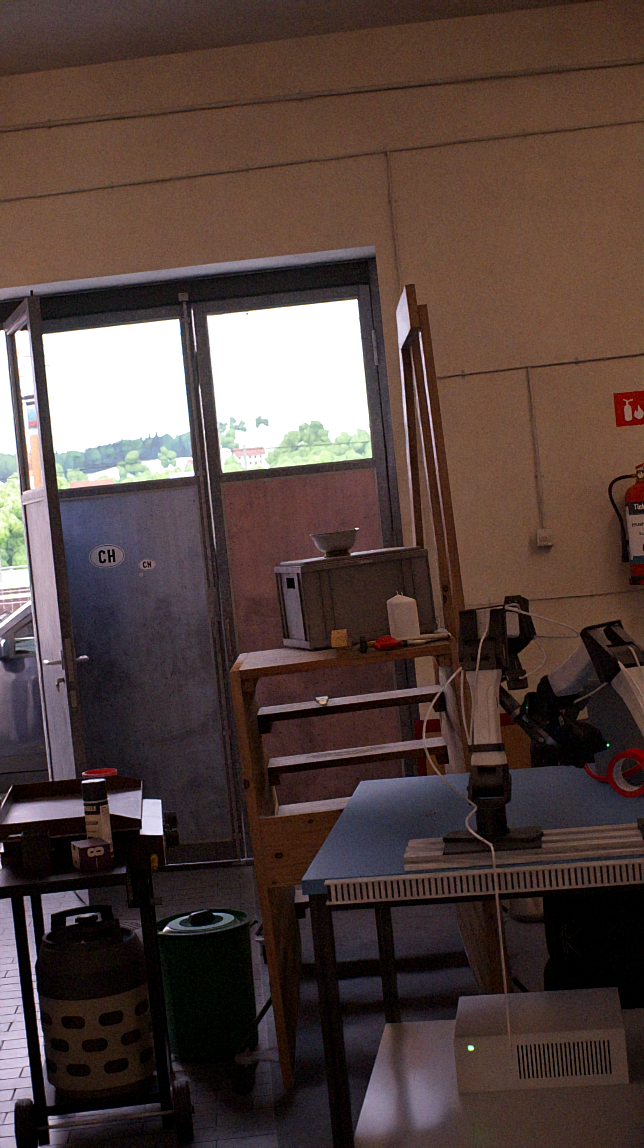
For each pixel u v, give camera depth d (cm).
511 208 723.0
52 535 704.3
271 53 731.0
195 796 786.2
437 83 721.8
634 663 343.1
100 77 739.4
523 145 721.3
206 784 785.4
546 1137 352.6
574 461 724.9
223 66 733.4
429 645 454.6
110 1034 432.9
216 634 774.5
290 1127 435.6
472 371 727.8
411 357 503.9
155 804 479.4
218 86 734.1
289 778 781.1
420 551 492.0
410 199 727.4
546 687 363.5
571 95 718.2
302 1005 544.8
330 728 778.1
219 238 736.9
